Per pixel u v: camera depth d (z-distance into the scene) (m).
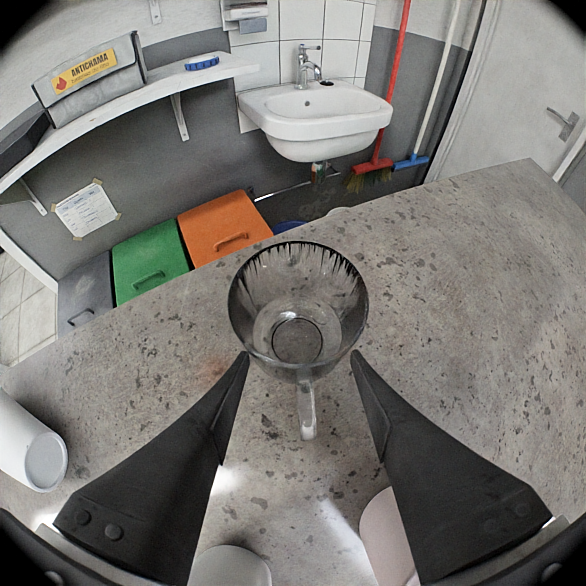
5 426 0.096
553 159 0.670
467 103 0.913
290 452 0.170
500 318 0.225
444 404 0.186
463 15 0.539
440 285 0.244
